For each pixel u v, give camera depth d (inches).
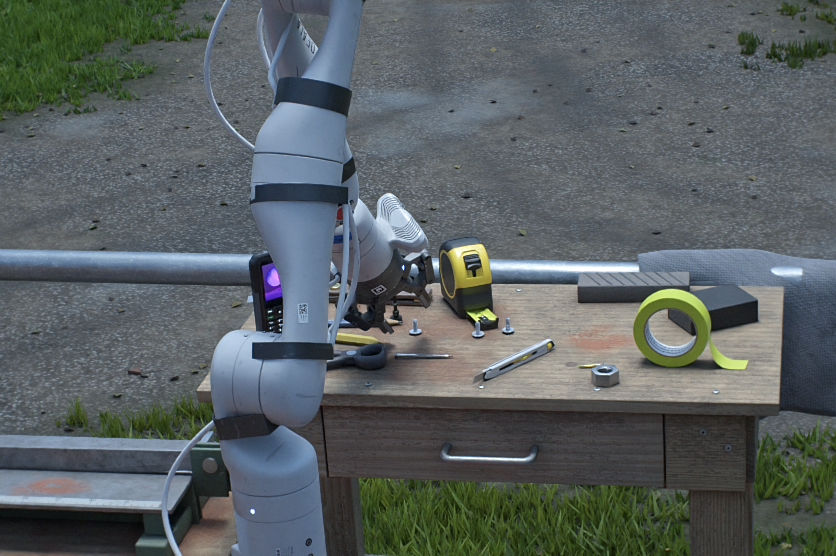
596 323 95.66
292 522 74.82
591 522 324.42
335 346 95.21
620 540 322.40
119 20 728.49
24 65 676.97
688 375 88.92
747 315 94.11
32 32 717.88
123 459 102.66
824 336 101.94
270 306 94.83
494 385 89.39
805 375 103.14
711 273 102.35
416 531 332.92
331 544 106.46
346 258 73.96
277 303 95.02
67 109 614.89
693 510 90.00
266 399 72.32
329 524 105.99
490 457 88.45
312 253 72.80
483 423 89.49
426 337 95.44
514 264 104.95
